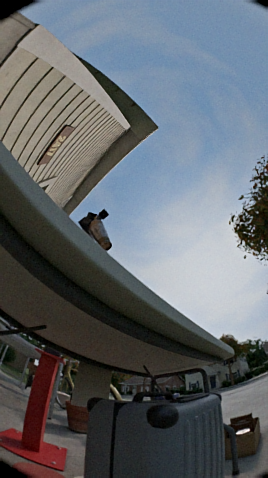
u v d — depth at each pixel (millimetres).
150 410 135
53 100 449
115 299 231
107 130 1530
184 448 67
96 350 418
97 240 585
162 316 260
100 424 128
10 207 145
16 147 529
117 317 240
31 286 232
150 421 115
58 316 288
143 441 83
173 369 608
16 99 259
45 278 176
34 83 256
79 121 869
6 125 337
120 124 1637
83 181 3523
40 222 158
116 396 1002
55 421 536
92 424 130
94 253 202
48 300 252
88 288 219
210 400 214
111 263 222
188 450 63
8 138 415
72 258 186
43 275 174
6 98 212
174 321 277
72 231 187
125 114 1959
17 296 264
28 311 301
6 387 487
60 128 752
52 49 140
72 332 337
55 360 568
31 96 309
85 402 383
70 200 4073
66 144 1065
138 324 271
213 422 151
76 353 489
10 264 203
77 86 466
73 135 1012
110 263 220
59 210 184
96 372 552
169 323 275
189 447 70
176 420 115
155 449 66
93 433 109
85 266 193
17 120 370
